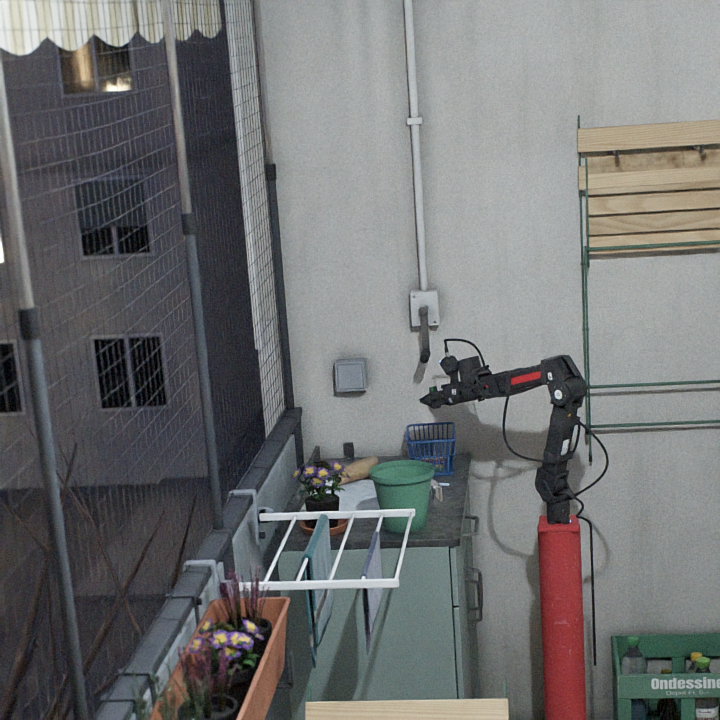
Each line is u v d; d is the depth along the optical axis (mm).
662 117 4256
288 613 3952
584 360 4396
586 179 4239
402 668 3961
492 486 4613
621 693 4420
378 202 4407
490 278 4434
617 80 4240
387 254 4447
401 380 4549
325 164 4392
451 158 4349
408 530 3595
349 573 3902
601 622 4699
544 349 4476
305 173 4406
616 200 4258
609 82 4244
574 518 4061
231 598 3057
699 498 4554
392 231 4426
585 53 4229
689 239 4278
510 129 4309
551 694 4147
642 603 4667
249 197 4389
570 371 3947
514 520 4636
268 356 4313
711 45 4188
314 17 4280
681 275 4373
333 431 4617
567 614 4064
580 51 4229
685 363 4444
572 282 4412
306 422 4619
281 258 4448
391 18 4258
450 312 4475
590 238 4305
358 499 4213
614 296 4410
